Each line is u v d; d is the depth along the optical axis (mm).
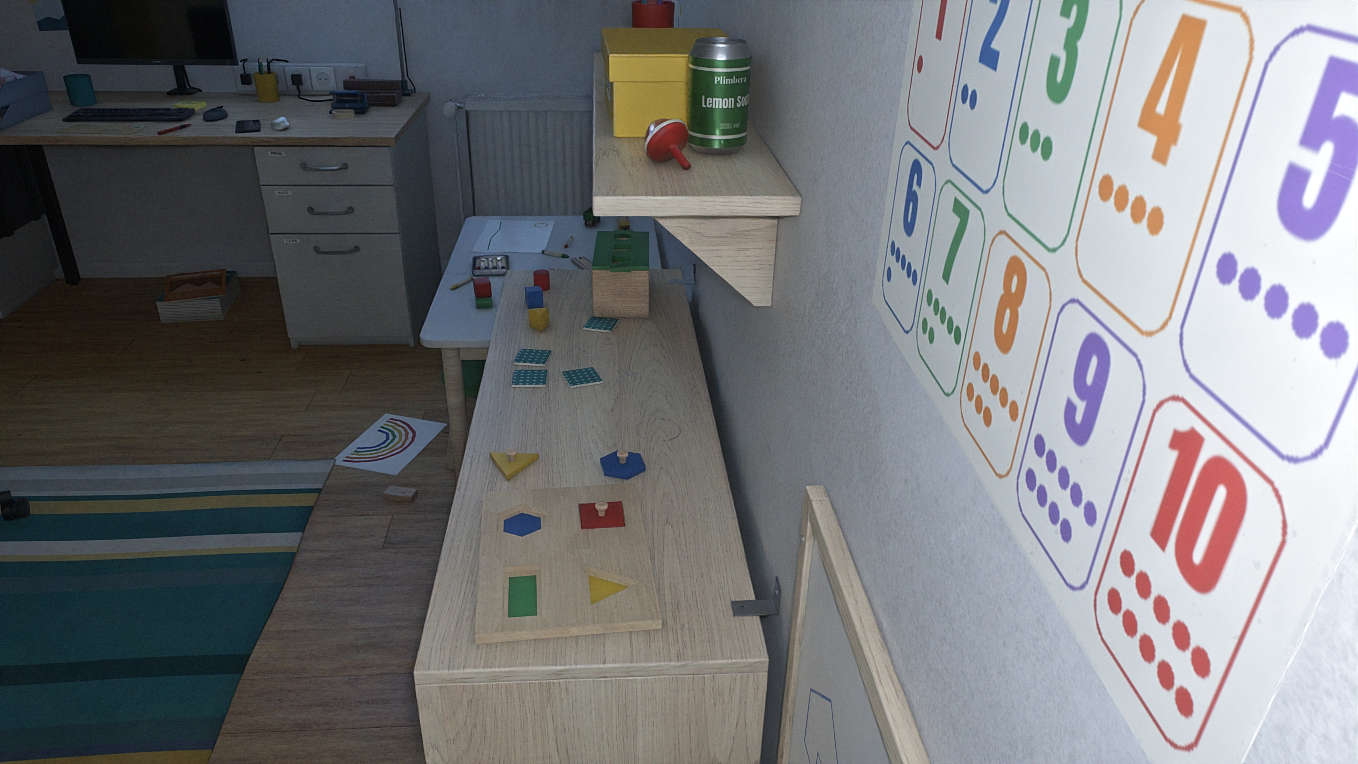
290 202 3021
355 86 3374
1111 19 352
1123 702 350
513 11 3482
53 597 2111
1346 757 247
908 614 603
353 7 3438
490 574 1086
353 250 3080
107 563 2220
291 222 3051
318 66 3444
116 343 3288
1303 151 257
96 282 3782
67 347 3252
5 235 3099
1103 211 359
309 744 1772
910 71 579
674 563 1130
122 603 2097
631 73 1056
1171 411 318
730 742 1044
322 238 3083
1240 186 282
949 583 530
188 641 1997
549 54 3560
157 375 3081
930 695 564
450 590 1079
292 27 3455
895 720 585
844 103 741
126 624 2038
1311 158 254
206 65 3495
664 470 1311
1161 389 324
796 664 885
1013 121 436
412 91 3543
